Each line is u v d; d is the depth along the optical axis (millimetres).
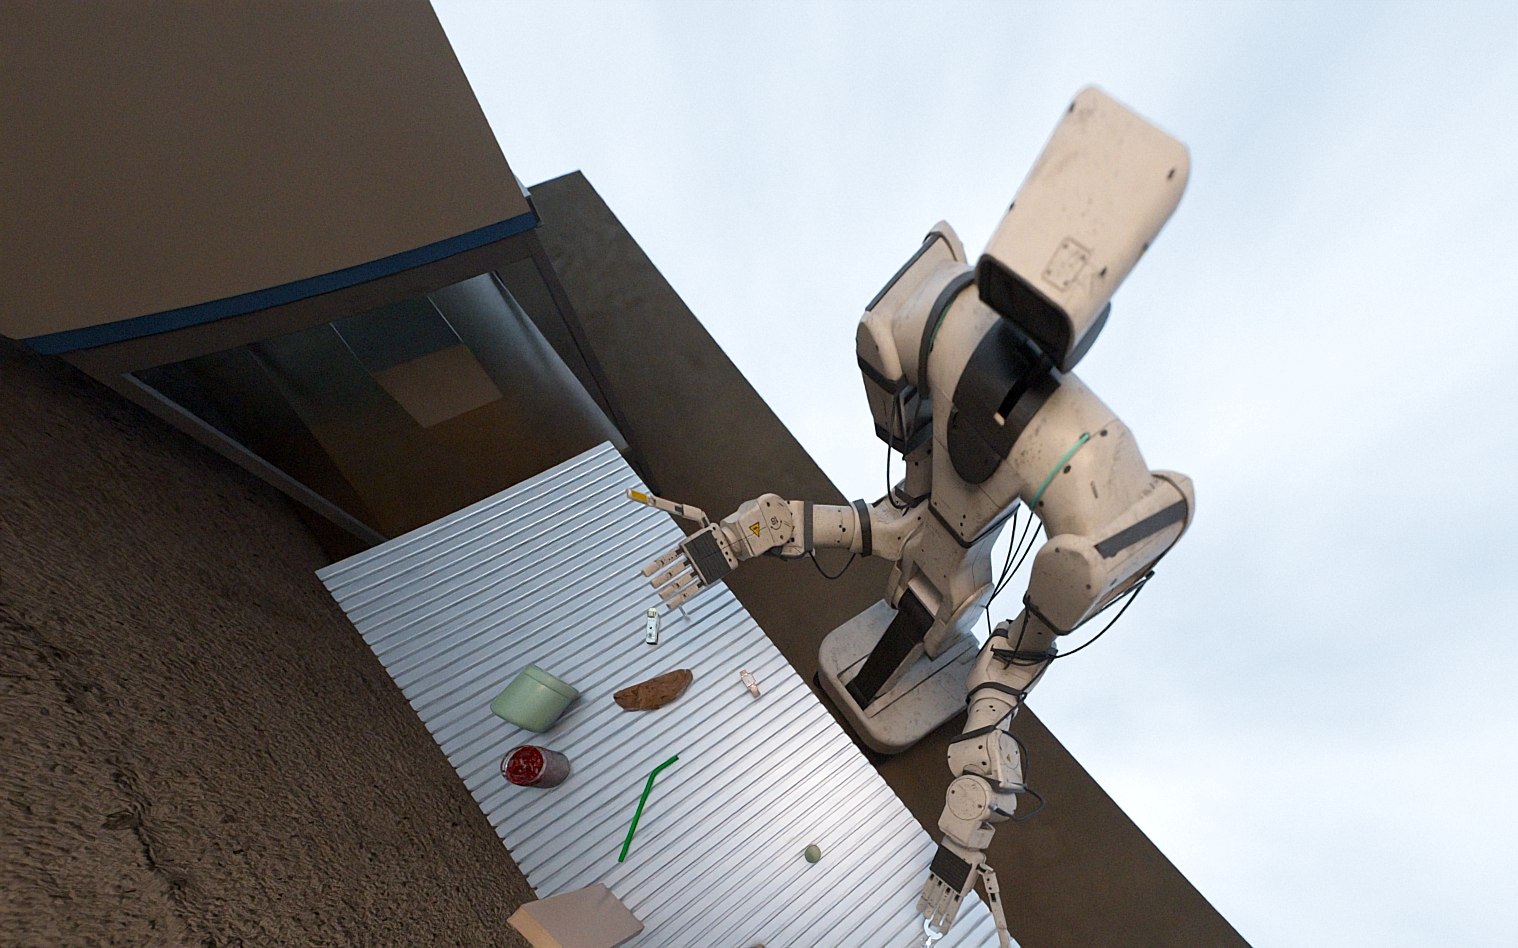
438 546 843
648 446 1810
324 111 828
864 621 1250
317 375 1503
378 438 1463
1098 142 302
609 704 788
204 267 871
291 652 1160
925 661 1368
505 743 758
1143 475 415
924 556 713
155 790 765
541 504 880
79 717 753
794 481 1815
